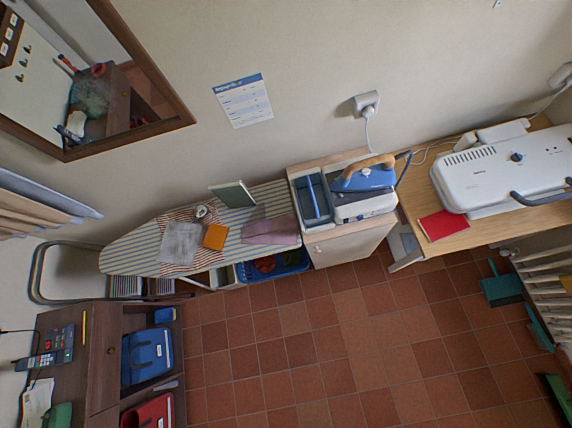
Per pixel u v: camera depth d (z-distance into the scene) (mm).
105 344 1169
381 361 1588
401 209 1677
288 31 607
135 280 1557
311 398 1582
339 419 1522
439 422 1439
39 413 1015
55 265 1334
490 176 949
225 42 599
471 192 940
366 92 843
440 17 655
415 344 1588
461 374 1498
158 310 1819
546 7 691
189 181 1106
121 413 1478
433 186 1143
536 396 1407
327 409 1549
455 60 797
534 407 1393
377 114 959
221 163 1035
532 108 1147
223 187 933
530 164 939
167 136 836
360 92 837
